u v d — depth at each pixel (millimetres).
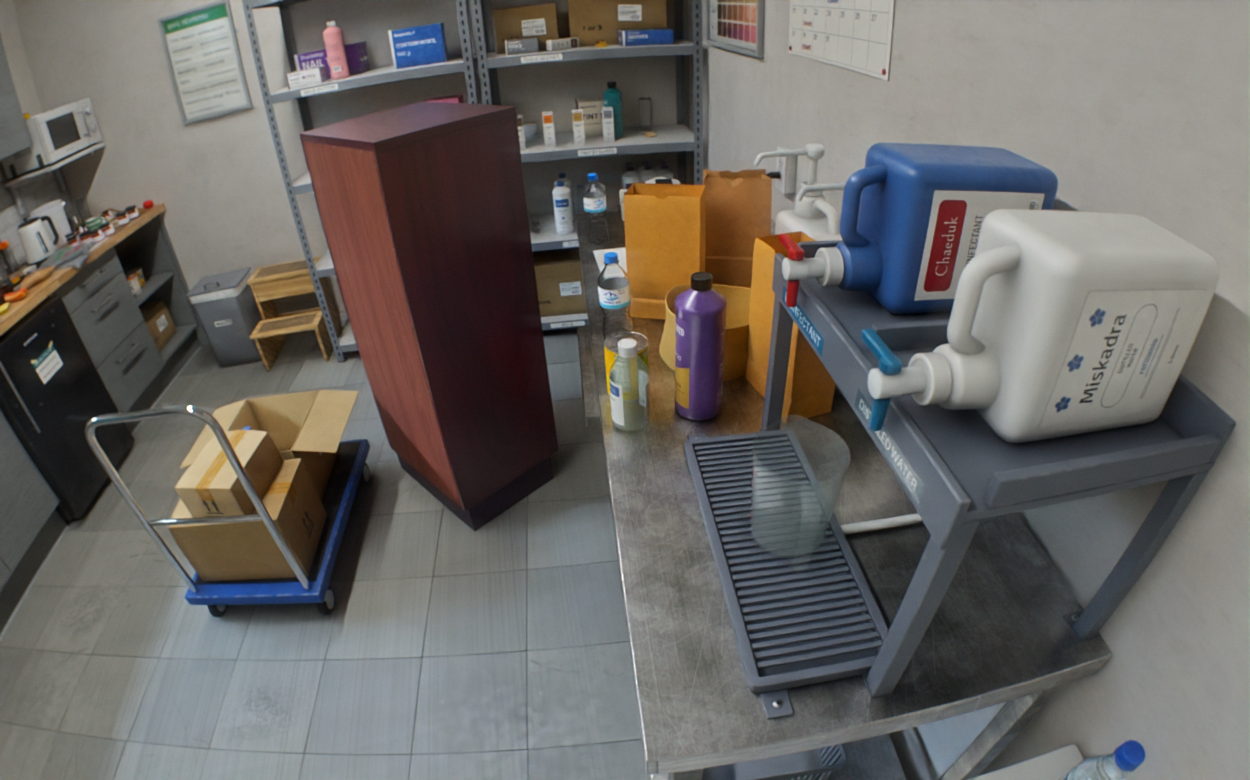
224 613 1797
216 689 1574
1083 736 683
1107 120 576
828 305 743
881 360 513
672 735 622
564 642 1725
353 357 3104
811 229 1199
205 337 3318
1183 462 461
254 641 1722
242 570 1687
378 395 2105
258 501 1462
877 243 704
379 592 1886
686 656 703
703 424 1057
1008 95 745
